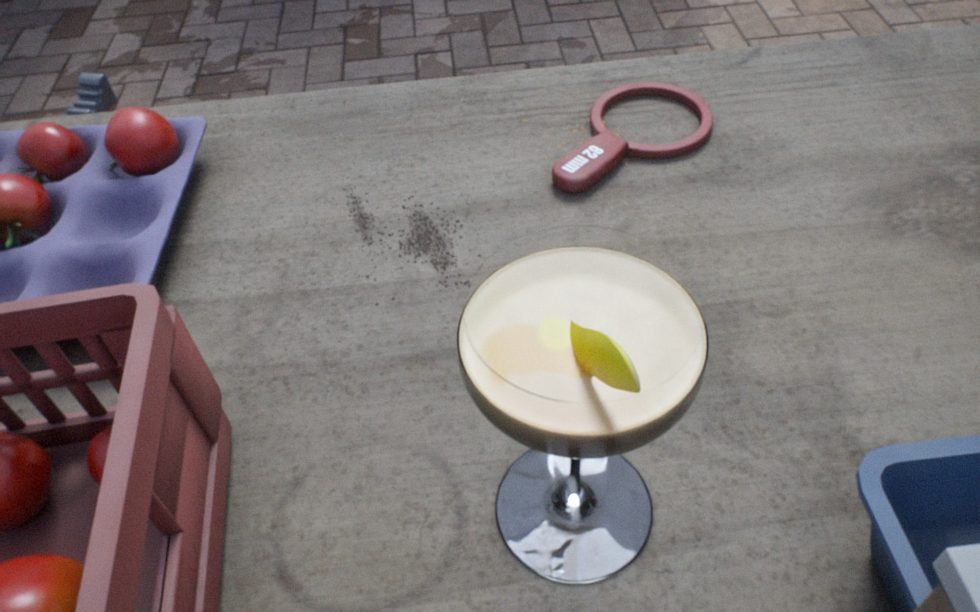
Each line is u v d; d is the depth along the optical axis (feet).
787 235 1.762
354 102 2.231
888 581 1.173
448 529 1.317
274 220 1.893
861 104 2.093
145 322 1.144
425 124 2.137
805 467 1.362
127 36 8.215
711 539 1.281
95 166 1.935
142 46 8.074
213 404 1.364
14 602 1.010
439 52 7.670
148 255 1.681
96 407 1.381
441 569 1.270
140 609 1.218
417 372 1.550
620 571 1.252
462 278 1.723
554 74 2.276
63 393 1.562
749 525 1.294
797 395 1.465
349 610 1.232
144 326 1.139
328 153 2.069
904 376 1.482
